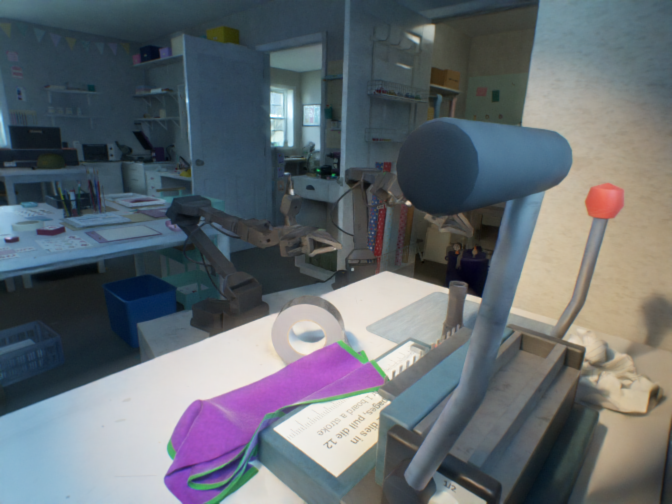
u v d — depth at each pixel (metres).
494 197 0.130
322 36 3.457
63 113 5.065
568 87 0.771
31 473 0.412
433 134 0.117
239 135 3.995
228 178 3.993
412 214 2.959
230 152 3.951
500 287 0.207
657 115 0.690
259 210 4.377
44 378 2.004
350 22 2.173
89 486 0.399
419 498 0.271
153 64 5.286
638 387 0.538
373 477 0.365
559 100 0.785
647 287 0.744
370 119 2.472
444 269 3.890
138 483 0.405
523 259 0.202
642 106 0.701
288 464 0.387
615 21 0.705
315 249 0.936
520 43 4.530
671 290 0.721
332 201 3.161
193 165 3.676
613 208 0.410
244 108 3.978
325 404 0.463
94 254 1.442
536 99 0.812
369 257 1.308
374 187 1.050
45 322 2.589
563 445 0.410
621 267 0.766
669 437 0.507
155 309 2.341
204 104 3.644
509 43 4.606
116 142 5.554
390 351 0.584
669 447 0.475
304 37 3.589
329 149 3.654
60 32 4.966
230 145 3.935
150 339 1.078
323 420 0.437
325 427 0.426
